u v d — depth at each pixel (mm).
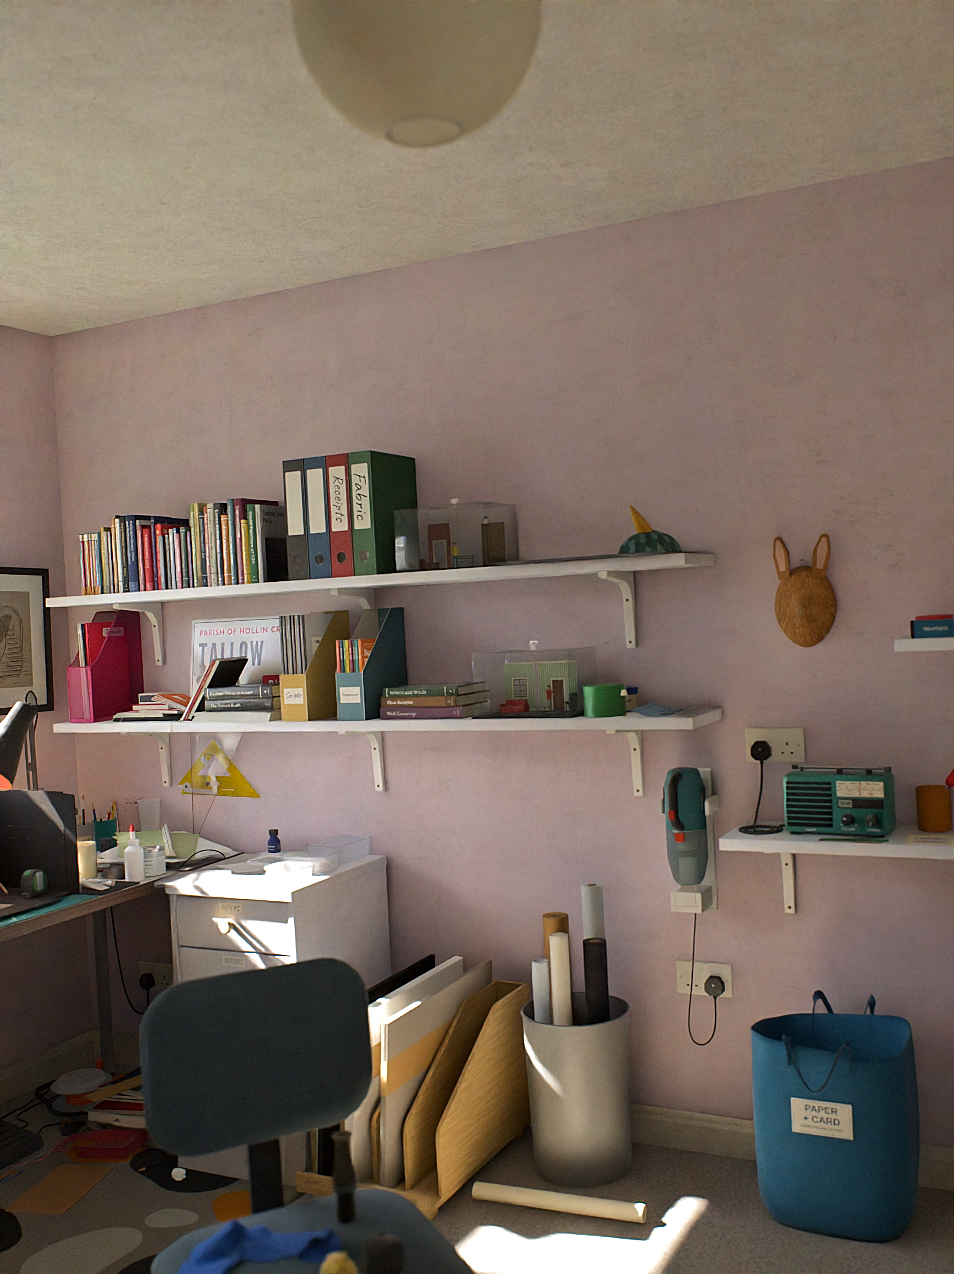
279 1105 2112
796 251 3022
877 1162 2694
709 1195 2978
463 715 3262
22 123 2402
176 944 3362
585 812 3334
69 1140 3457
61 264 3328
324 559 3380
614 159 2763
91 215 2951
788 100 2486
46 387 4093
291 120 2456
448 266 3448
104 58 2149
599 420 3268
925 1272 2592
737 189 3009
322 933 3292
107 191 2797
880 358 2945
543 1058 3075
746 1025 3161
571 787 3349
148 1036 2039
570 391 3301
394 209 3023
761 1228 2809
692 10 2087
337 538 3359
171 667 3950
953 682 2903
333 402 3635
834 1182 2727
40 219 2960
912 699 2946
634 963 3290
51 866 3303
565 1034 3041
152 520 3709
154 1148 3388
